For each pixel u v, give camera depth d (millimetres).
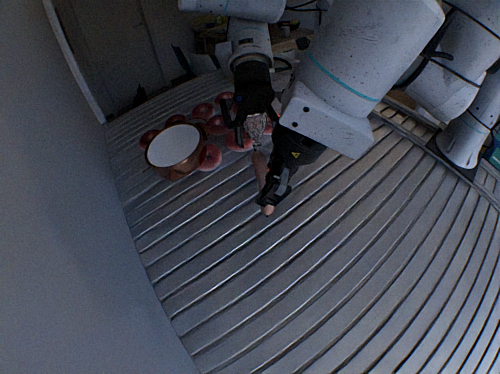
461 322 283
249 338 343
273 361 323
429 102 234
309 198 528
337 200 502
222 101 425
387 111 701
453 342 264
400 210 477
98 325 171
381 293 372
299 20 1827
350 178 536
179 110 820
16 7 174
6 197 124
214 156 600
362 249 424
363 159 571
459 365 230
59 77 428
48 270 146
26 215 149
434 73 199
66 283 164
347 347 312
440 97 215
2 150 135
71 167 329
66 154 327
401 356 280
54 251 172
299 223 477
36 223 161
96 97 2405
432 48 177
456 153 484
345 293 374
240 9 355
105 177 535
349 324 347
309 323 350
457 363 234
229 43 406
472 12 118
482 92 339
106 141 769
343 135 212
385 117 652
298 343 339
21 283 101
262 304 381
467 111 405
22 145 181
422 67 197
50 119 300
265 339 349
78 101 570
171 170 533
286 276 410
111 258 312
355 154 227
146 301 336
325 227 464
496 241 362
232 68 463
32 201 169
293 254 436
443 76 196
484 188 441
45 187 210
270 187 307
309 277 403
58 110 358
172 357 268
